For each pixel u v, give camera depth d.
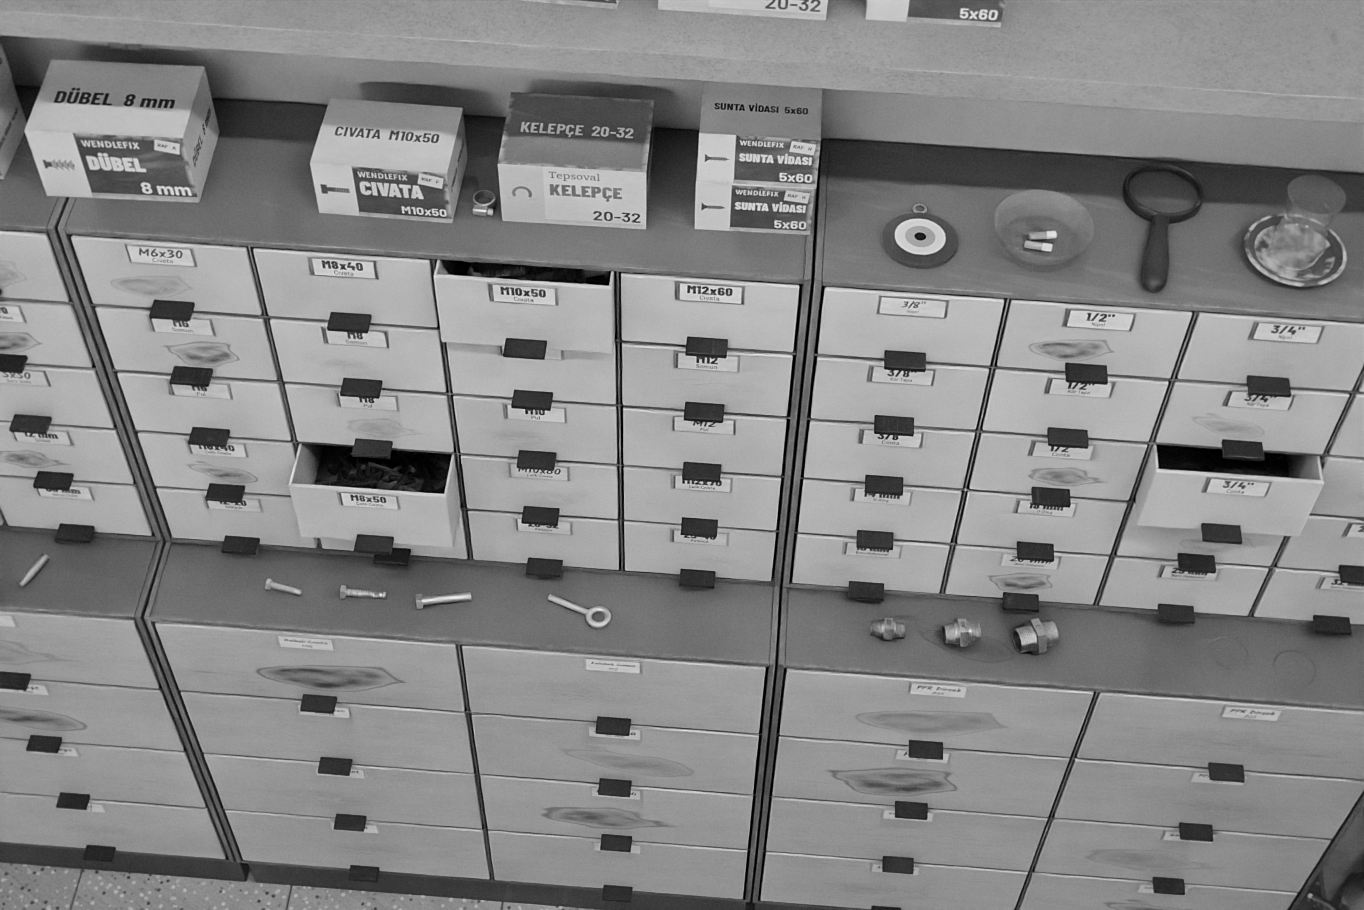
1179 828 2.548
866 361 2.030
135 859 2.942
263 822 2.760
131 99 1.947
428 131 1.956
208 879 2.980
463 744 2.529
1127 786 2.485
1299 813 2.508
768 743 2.521
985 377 2.034
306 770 2.621
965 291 1.932
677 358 2.045
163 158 1.938
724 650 2.324
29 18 1.682
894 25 1.689
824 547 2.304
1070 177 2.034
